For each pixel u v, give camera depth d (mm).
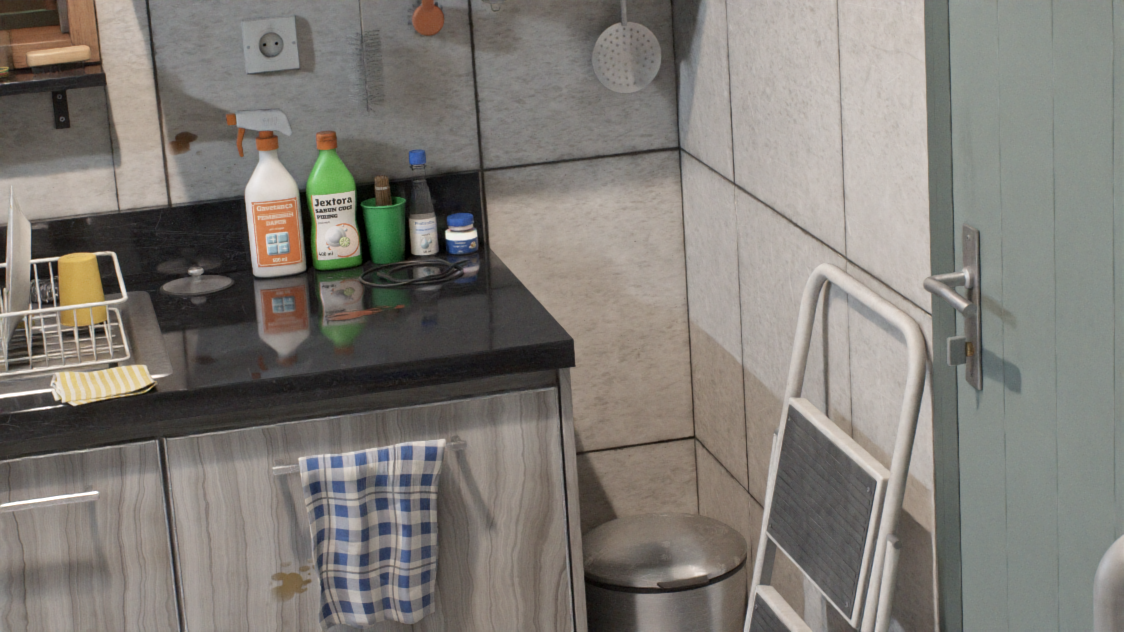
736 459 3933
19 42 3755
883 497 3058
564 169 3999
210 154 3859
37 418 3254
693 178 3977
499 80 3937
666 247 4073
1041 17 2549
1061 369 2611
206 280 3813
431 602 3436
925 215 2971
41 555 3323
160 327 3600
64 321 3578
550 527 3484
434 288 3712
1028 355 2694
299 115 3876
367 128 3906
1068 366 2592
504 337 3432
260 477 3367
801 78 3372
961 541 2966
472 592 3482
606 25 3955
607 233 4043
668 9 3972
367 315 3590
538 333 3440
